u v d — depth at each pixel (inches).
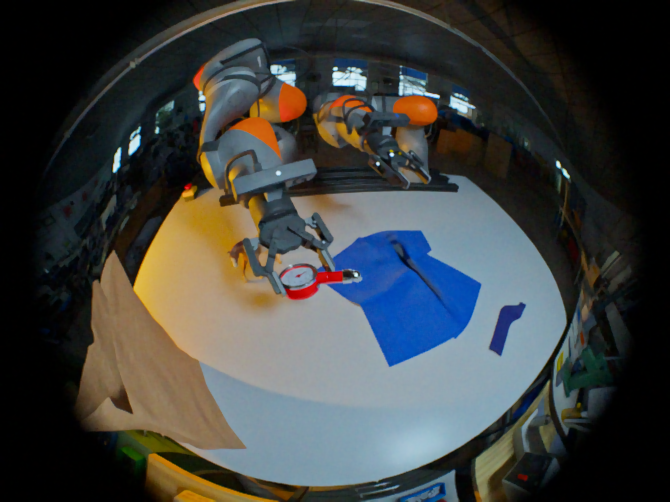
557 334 14.17
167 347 10.12
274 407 13.71
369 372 16.50
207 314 19.61
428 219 33.30
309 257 26.33
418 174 18.72
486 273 24.86
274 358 17.10
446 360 16.83
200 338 17.45
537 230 96.60
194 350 16.33
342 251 27.10
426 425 12.22
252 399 13.95
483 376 14.78
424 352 17.61
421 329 19.38
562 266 71.16
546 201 152.85
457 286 23.24
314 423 12.96
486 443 18.46
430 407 13.55
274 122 30.22
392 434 12.02
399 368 16.67
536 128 226.21
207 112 12.47
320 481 7.71
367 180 41.45
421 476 10.13
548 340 14.63
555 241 90.76
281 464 9.15
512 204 117.64
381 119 16.36
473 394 13.57
